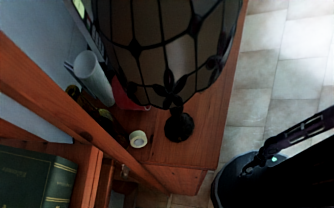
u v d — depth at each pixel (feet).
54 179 0.651
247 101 3.326
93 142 0.749
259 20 3.319
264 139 3.208
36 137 1.133
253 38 3.338
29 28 1.070
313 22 3.043
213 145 1.167
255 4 3.353
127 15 0.395
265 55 3.260
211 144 1.171
